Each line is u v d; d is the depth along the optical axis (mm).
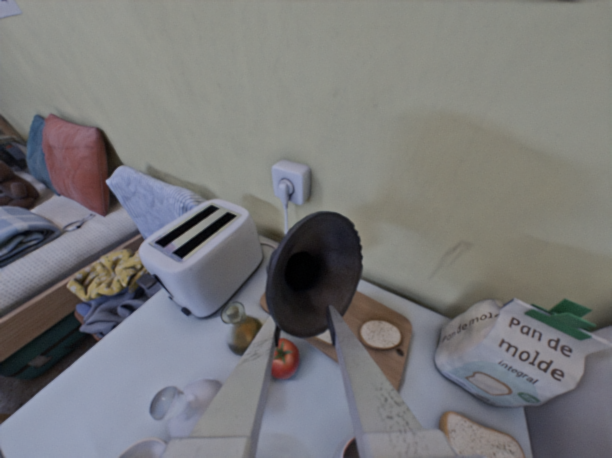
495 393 324
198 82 435
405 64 258
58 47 610
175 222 440
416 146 309
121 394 363
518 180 274
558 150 238
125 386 371
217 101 442
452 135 279
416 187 347
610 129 210
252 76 368
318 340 416
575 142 228
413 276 477
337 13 259
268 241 648
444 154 297
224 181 616
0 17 665
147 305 486
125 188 747
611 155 220
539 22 192
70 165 827
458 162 295
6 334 706
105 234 898
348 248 166
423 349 426
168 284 371
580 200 255
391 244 450
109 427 331
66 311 838
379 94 291
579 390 321
